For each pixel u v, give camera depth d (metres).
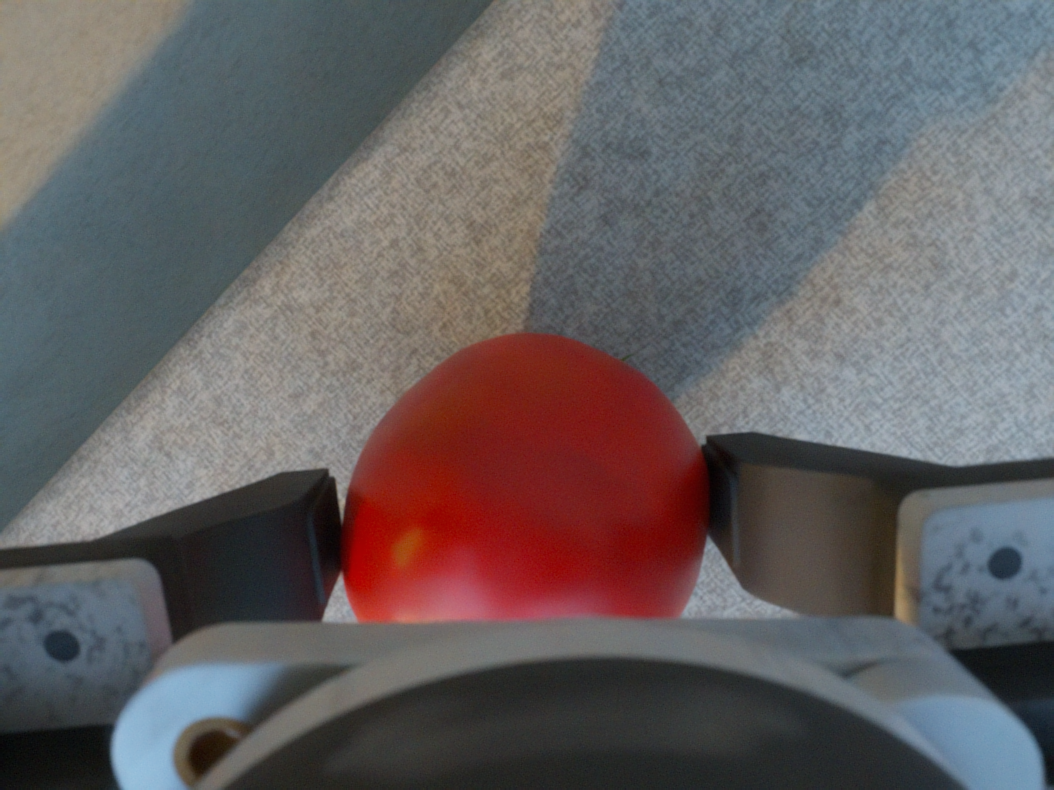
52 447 0.506
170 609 0.072
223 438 0.188
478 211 0.173
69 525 0.195
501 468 0.114
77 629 0.067
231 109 0.356
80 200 0.327
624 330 0.173
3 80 0.249
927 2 0.157
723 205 0.167
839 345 0.167
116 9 0.261
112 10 0.260
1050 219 0.159
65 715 0.069
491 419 0.117
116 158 0.323
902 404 0.167
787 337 0.168
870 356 0.167
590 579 0.115
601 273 0.172
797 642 0.052
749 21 0.162
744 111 0.164
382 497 0.120
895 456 0.117
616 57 0.166
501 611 0.116
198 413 0.188
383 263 0.178
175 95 0.319
